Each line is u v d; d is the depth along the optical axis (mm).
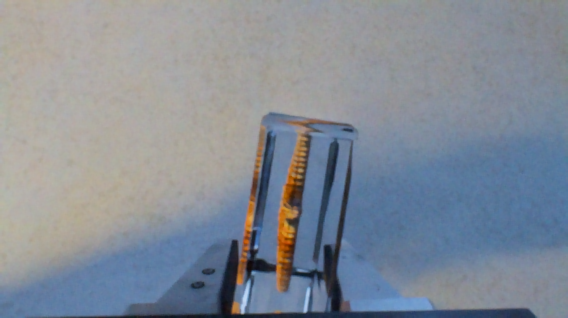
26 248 348
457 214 390
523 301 368
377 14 457
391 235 378
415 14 462
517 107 434
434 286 366
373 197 388
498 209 395
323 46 438
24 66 401
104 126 388
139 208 366
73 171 372
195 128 395
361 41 444
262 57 427
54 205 361
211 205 373
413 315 87
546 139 424
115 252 353
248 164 388
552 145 422
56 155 376
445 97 430
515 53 456
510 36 463
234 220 370
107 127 388
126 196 369
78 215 360
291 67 426
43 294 337
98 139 384
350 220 379
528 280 375
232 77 417
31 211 358
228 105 406
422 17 461
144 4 436
